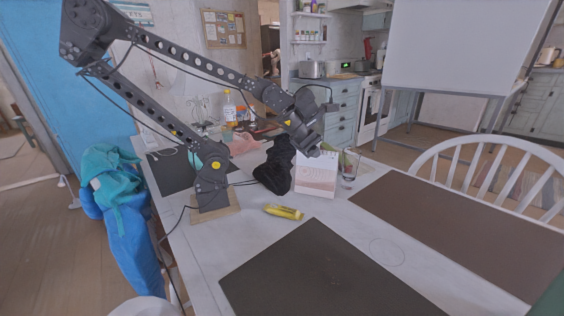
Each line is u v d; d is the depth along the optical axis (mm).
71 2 378
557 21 2463
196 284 436
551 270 440
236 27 3033
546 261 458
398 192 691
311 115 590
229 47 3055
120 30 429
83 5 385
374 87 2487
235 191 729
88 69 444
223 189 612
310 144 588
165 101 1732
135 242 586
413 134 3182
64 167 2358
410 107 3512
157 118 513
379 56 3272
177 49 462
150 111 530
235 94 3367
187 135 545
